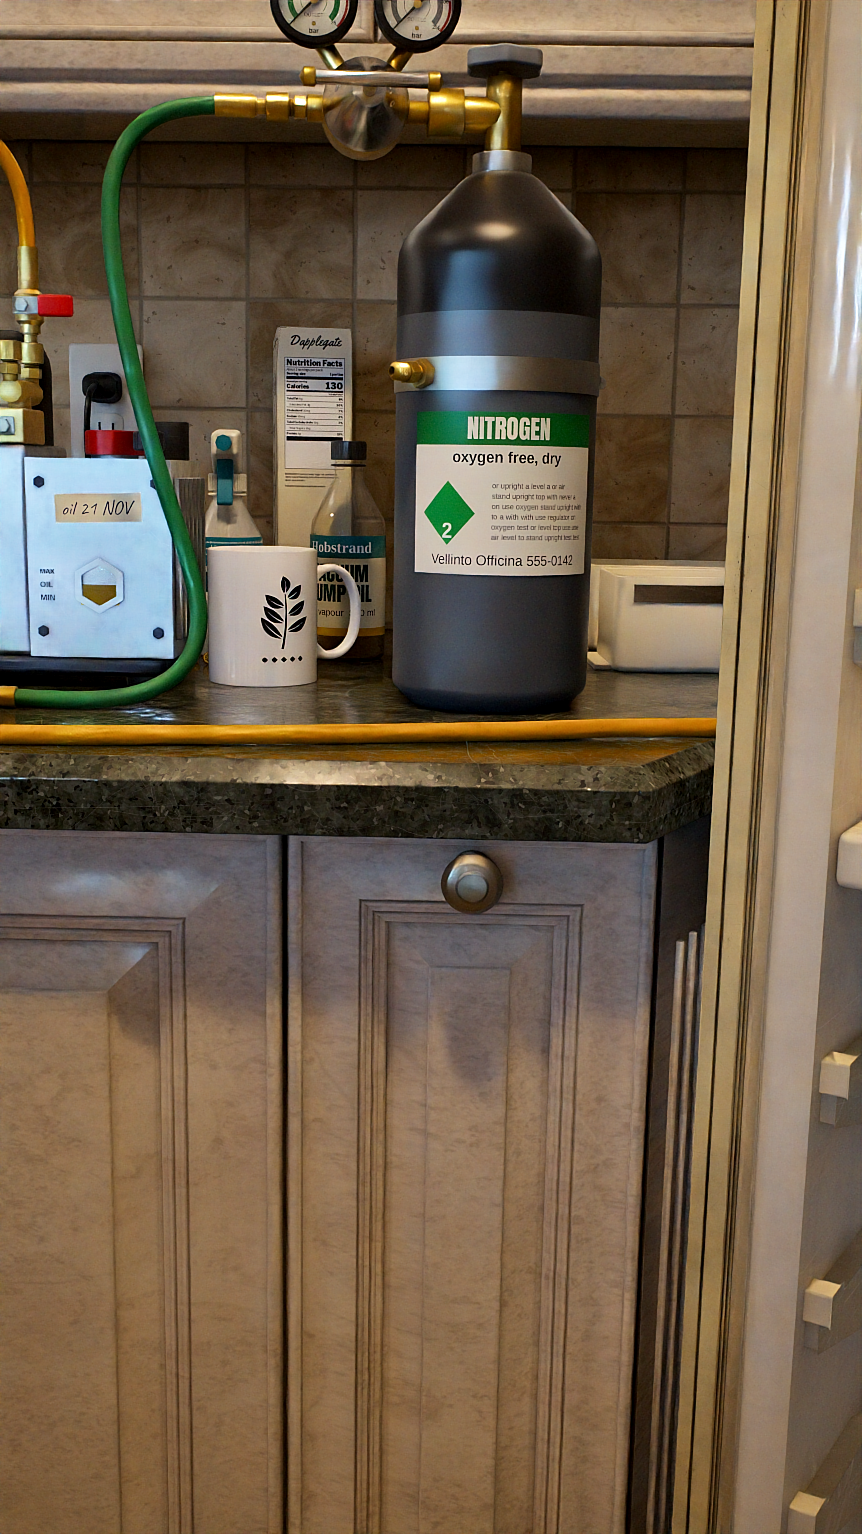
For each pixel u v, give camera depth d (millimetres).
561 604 961
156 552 1032
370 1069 862
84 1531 924
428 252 922
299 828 802
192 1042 859
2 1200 883
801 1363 696
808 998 653
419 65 1064
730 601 745
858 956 694
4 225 1420
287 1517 941
